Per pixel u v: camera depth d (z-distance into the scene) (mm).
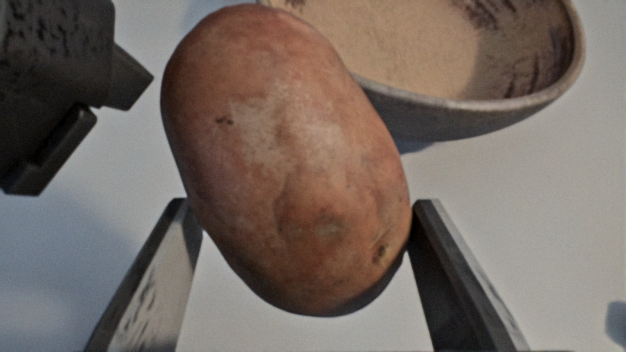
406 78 403
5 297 259
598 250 334
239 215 89
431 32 445
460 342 83
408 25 449
